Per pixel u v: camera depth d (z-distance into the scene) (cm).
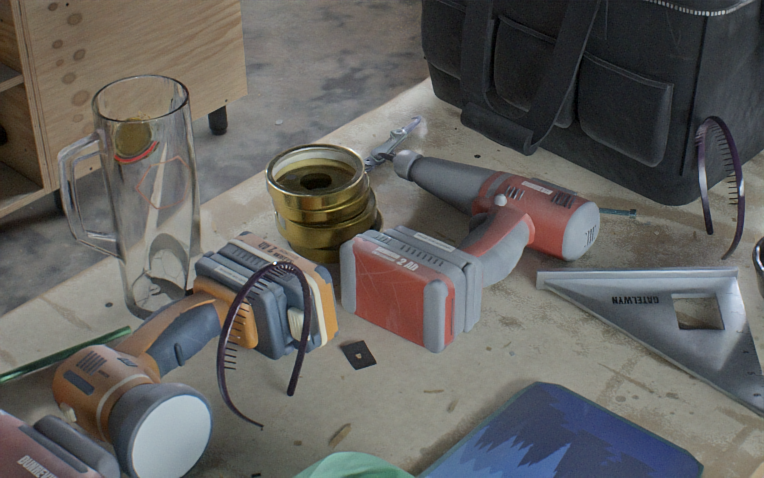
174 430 90.0
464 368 103.5
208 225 121.2
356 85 342.7
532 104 123.8
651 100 118.0
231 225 121.3
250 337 102.0
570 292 110.7
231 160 308.3
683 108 118.1
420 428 97.2
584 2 119.0
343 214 114.3
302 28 373.2
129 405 88.8
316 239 114.0
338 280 113.9
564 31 120.7
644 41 117.5
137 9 280.0
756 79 123.9
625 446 95.0
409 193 126.6
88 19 269.9
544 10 124.7
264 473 92.7
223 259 105.0
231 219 122.2
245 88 315.3
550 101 122.3
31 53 260.6
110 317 108.6
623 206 124.8
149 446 88.4
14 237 278.0
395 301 105.3
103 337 105.0
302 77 346.4
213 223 121.5
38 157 270.2
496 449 94.8
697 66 115.8
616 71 119.5
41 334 106.2
